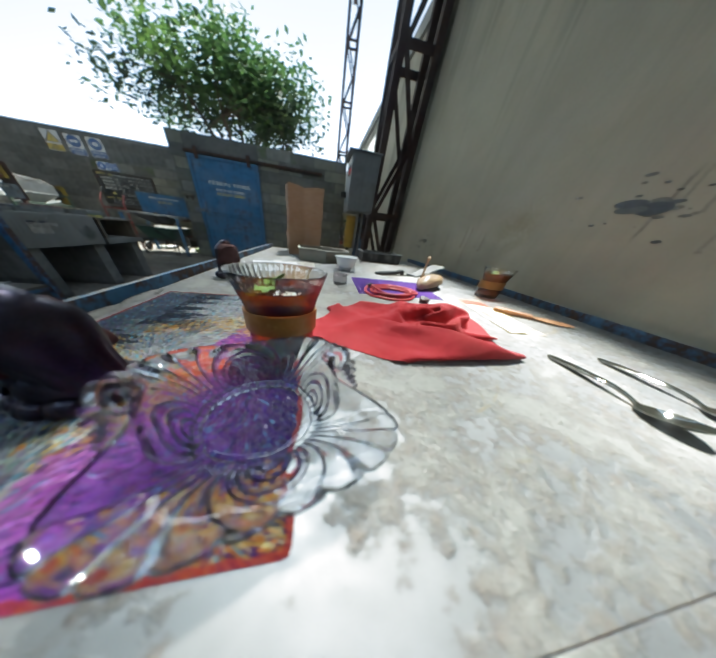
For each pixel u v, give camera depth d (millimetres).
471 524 107
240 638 70
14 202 3928
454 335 257
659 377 284
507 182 791
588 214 550
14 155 4648
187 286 402
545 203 655
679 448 171
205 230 4295
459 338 254
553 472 138
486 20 930
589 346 361
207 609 74
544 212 657
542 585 90
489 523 108
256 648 69
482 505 115
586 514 117
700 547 109
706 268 380
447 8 1145
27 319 104
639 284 458
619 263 490
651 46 456
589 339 396
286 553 89
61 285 1805
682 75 415
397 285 649
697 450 171
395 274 830
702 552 107
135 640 67
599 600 88
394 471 127
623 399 226
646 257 450
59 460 110
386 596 82
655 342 396
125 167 4909
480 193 921
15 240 1438
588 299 542
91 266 2162
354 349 254
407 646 72
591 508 121
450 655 72
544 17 682
